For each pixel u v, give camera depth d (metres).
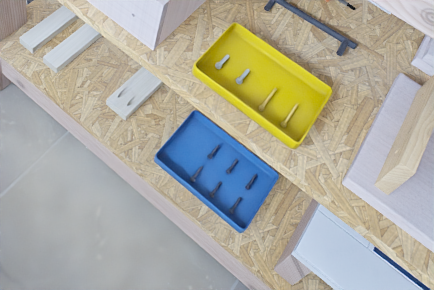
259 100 0.676
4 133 1.070
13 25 1.026
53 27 1.045
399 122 0.677
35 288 0.895
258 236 0.862
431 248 0.582
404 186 0.615
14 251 0.927
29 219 0.968
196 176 0.909
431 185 0.623
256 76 0.701
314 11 0.812
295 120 0.666
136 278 0.936
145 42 0.700
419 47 0.796
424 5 0.404
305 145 0.647
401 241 0.587
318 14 0.809
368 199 0.604
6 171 1.019
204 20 0.754
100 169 1.059
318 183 0.615
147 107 0.985
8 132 1.074
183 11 0.716
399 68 0.766
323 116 0.681
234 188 0.908
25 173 1.024
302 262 0.758
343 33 0.792
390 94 0.706
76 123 0.985
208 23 0.752
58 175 1.034
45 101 1.024
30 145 1.064
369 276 0.745
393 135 0.661
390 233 0.591
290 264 0.784
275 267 0.824
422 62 0.762
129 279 0.933
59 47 1.015
